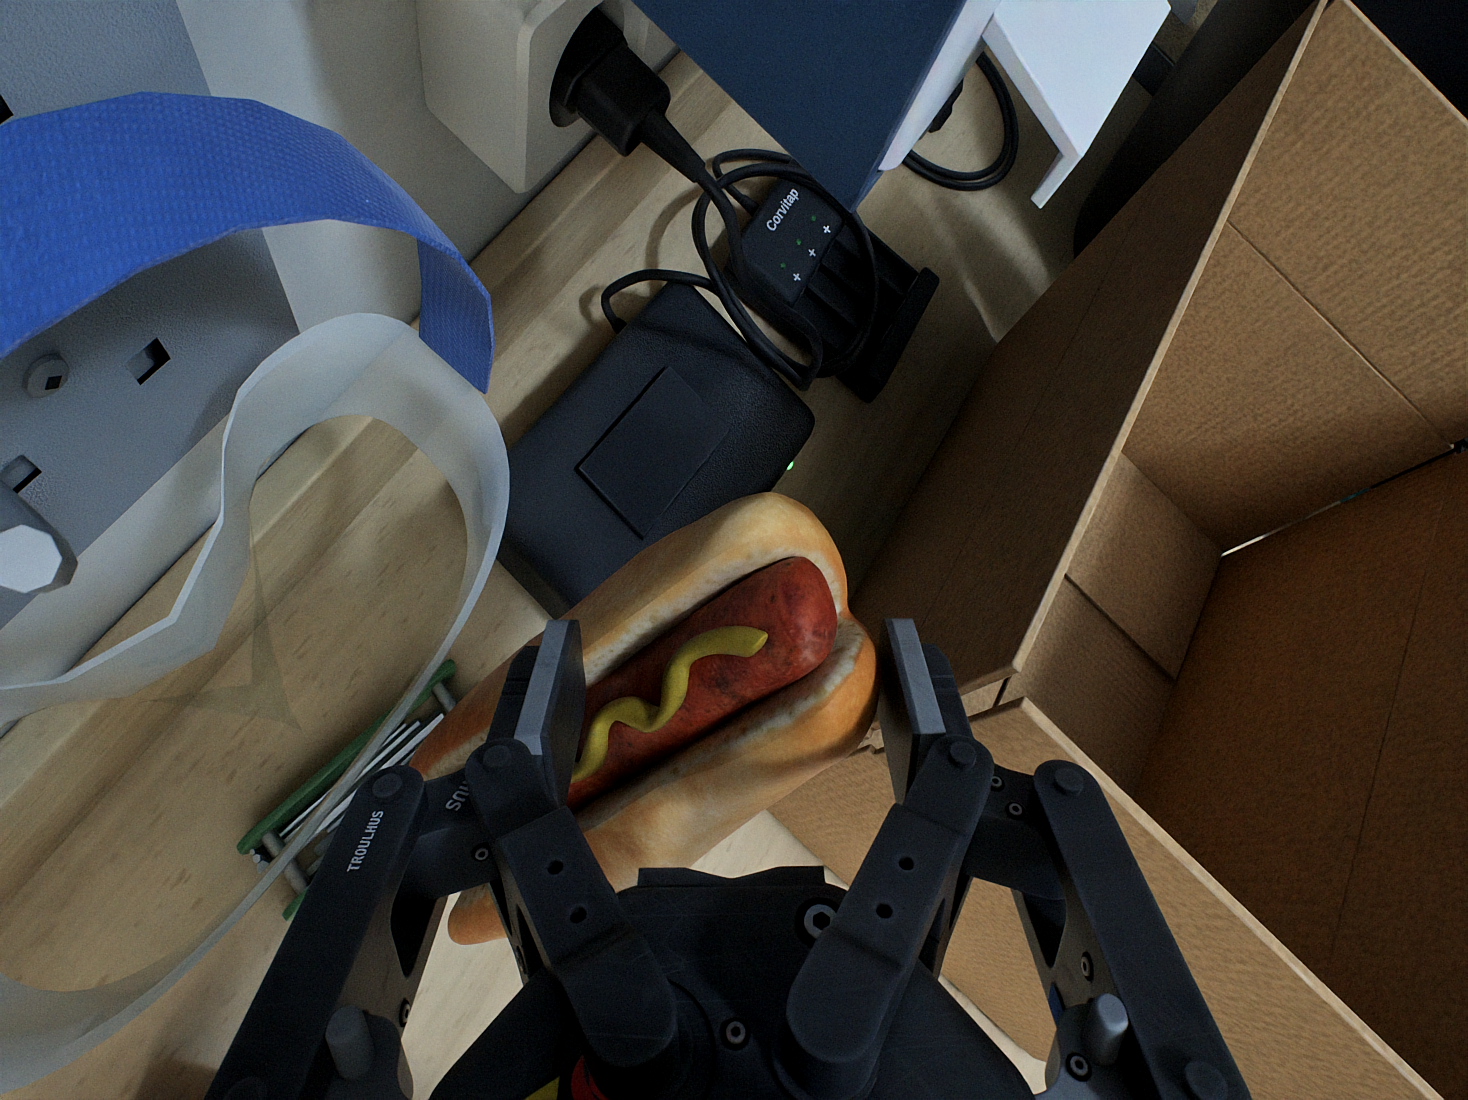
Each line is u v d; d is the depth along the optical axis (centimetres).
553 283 43.2
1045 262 56.0
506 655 39.1
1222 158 29.9
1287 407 43.7
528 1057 10.9
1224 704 44.0
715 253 48.4
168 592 30.3
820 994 10.7
